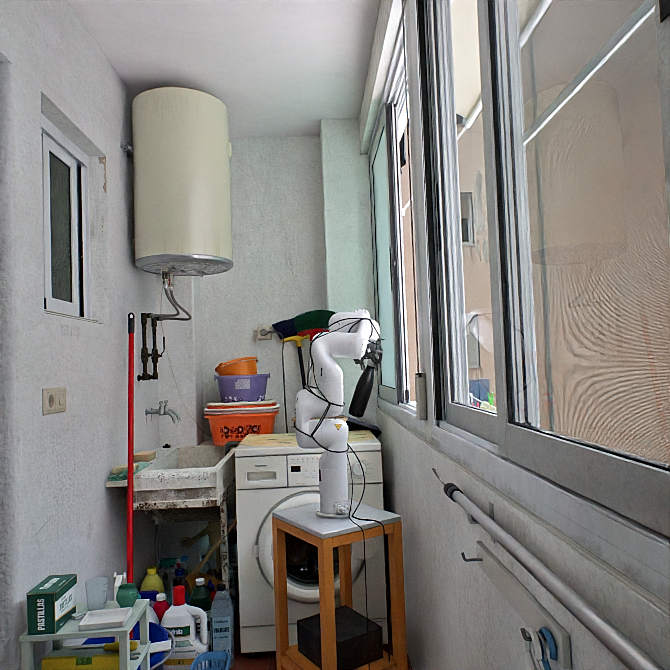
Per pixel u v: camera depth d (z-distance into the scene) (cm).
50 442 176.2
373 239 299.1
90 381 209.3
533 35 97.7
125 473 220.0
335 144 305.9
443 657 151.5
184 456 295.1
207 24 218.4
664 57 52.6
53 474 177.4
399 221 235.4
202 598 233.1
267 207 325.8
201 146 249.9
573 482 74.7
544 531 80.2
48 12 185.4
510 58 94.8
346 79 264.7
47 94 182.6
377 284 294.8
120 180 250.8
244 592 229.0
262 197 325.9
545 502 82.0
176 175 245.1
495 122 103.1
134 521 253.2
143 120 249.3
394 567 182.1
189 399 299.7
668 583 53.7
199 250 246.7
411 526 196.9
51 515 175.1
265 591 229.4
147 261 247.4
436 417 160.2
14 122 161.4
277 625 192.7
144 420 273.3
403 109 242.1
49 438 175.6
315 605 230.2
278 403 321.2
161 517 257.5
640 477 59.1
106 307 231.3
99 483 214.4
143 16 212.0
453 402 152.0
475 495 114.9
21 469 158.4
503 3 104.4
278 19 216.9
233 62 246.2
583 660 69.5
